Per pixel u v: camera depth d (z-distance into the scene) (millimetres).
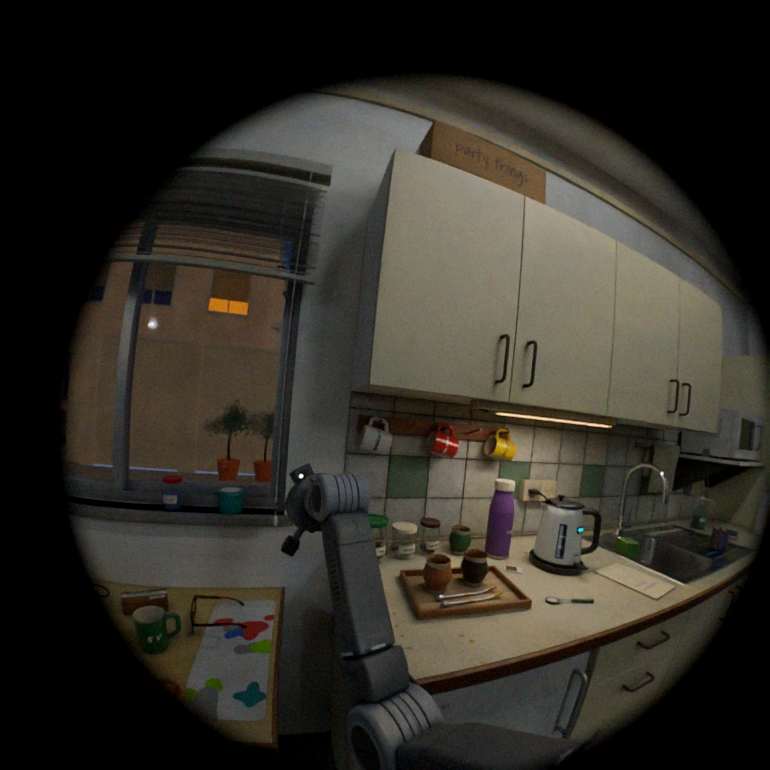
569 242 890
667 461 1515
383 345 728
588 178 1313
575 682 684
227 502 926
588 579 933
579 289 914
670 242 1539
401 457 1101
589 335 939
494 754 214
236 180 853
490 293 812
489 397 835
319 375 995
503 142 1132
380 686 327
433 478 1148
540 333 875
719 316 1224
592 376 955
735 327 1877
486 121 1116
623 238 1408
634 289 1000
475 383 817
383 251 710
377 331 721
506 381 848
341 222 975
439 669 537
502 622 696
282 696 1026
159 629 606
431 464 1141
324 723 1088
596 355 955
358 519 435
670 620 799
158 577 870
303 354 974
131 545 838
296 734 1048
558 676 659
